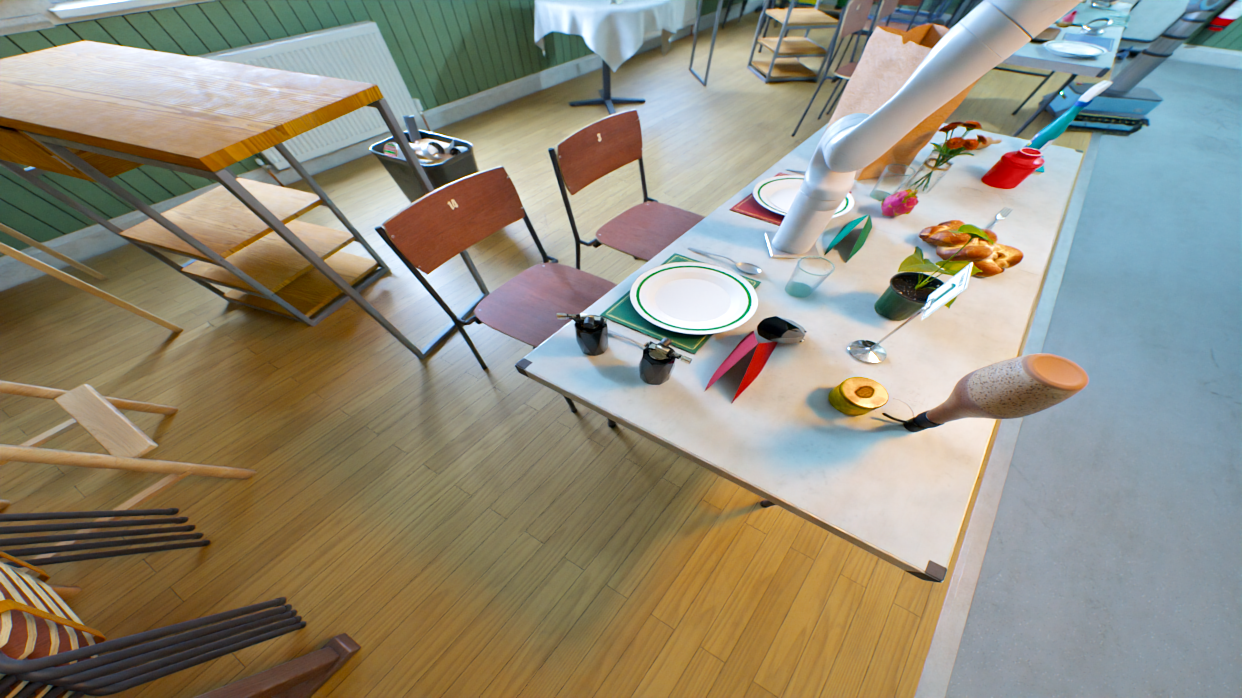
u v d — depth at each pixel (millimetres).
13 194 1684
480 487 1284
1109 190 2443
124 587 1104
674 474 1317
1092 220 2244
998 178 1120
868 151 671
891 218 1042
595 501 1261
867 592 1114
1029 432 1425
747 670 1006
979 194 1119
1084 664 1020
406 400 1481
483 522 1218
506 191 1106
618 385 713
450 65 2688
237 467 1317
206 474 1180
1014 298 861
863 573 1143
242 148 798
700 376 727
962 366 747
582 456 1352
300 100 914
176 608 1075
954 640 1047
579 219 2201
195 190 2107
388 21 2285
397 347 1634
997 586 1126
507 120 2970
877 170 1147
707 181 2462
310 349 1624
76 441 1368
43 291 1814
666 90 3361
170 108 881
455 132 2840
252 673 993
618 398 697
